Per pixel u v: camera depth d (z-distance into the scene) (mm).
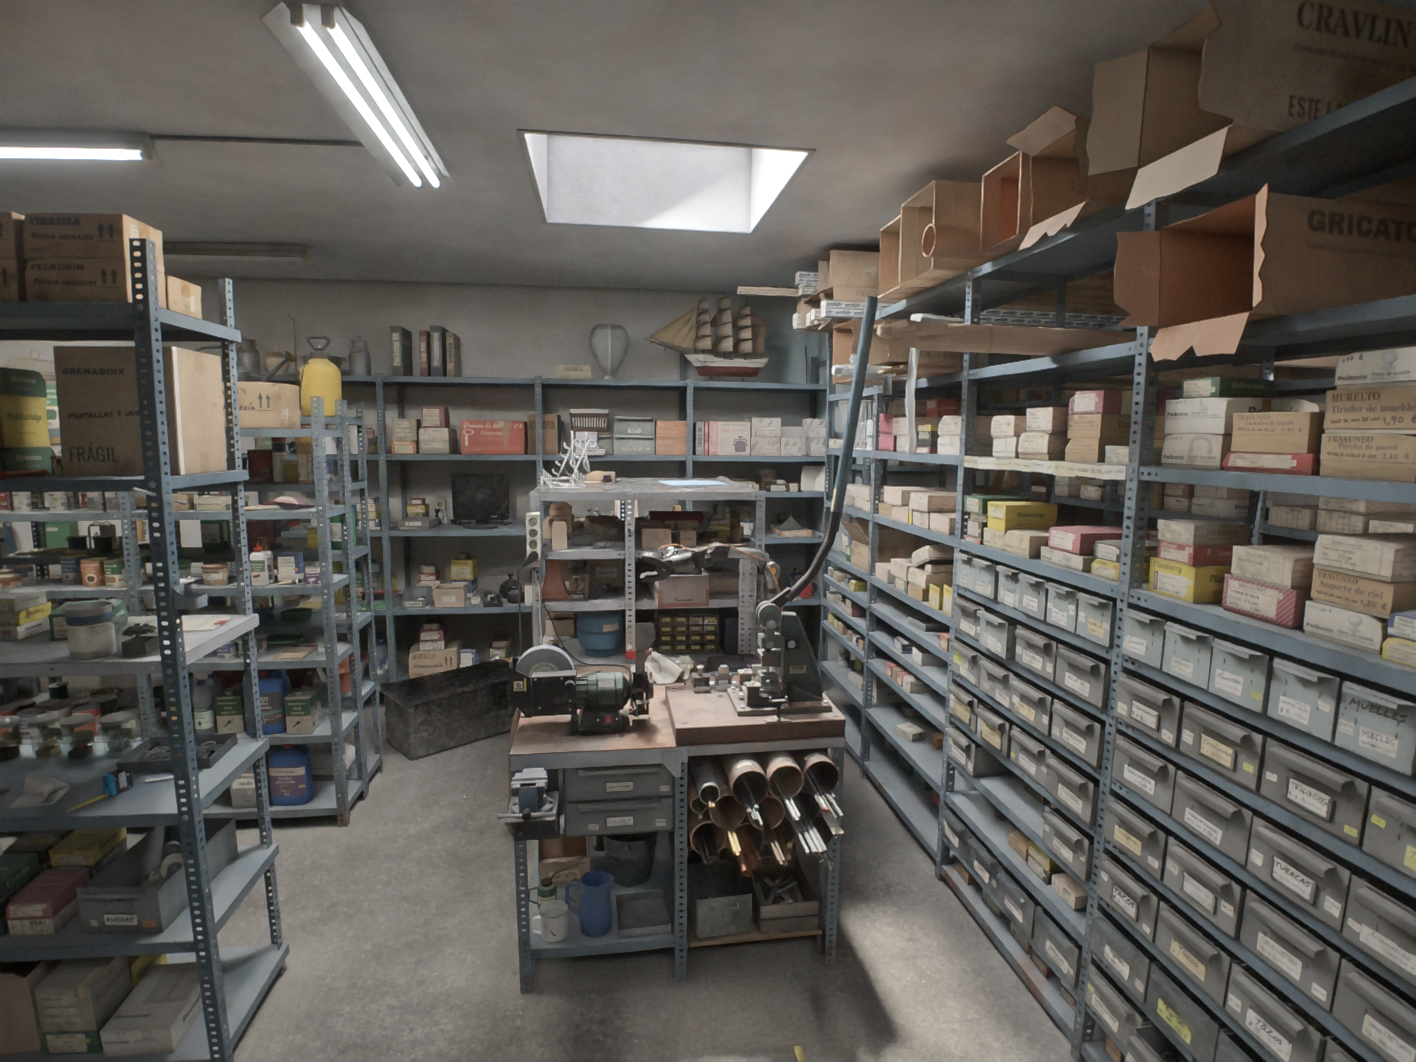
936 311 3612
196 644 1933
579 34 1888
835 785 2351
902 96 2221
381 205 3325
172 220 3500
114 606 2034
